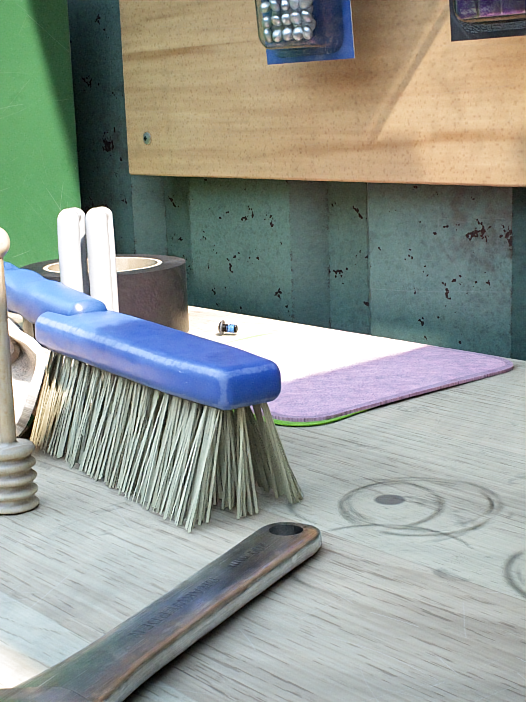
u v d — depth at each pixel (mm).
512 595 355
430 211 754
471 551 391
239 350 440
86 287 609
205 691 303
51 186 944
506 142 672
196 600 336
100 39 996
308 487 463
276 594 362
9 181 917
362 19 739
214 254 928
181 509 423
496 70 669
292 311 870
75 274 593
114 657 301
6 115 908
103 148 1019
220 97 855
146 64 915
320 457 502
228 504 443
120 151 1001
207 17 851
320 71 774
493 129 678
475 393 602
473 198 726
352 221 835
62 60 936
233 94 843
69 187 955
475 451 502
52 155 941
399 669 311
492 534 406
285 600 357
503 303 722
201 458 421
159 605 334
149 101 920
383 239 789
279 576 367
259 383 415
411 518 424
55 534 421
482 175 689
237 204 897
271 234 873
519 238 709
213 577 353
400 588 363
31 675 315
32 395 505
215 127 865
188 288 993
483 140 684
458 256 743
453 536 405
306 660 318
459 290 747
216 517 432
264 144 827
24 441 448
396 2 716
